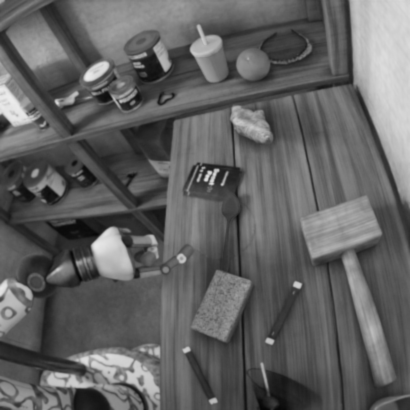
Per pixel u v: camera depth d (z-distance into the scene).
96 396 0.551
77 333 1.327
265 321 0.472
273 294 0.498
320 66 0.787
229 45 0.945
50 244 1.603
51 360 0.650
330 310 0.455
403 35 0.382
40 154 1.426
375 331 0.386
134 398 0.654
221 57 0.797
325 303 0.465
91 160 0.973
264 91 0.783
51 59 1.026
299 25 0.924
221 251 0.571
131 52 0.852
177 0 0.903
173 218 0.641
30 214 1.328
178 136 0.778
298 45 0.863
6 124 1.063
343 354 0.402
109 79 0.881
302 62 0.813
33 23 0.905
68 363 0.708
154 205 1.185
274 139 0.698
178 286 0.547
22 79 0.714
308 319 0.456
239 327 0.476
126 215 1.453
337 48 0.692
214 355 0.453
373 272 0.471
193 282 0.546
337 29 0.653
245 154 0.694
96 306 1.408
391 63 0.462
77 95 1.018
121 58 1.052
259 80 0.811
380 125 0.607
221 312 0.472
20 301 0.388
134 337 1.271
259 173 0.655
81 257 0.455
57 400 0.465
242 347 0.455
